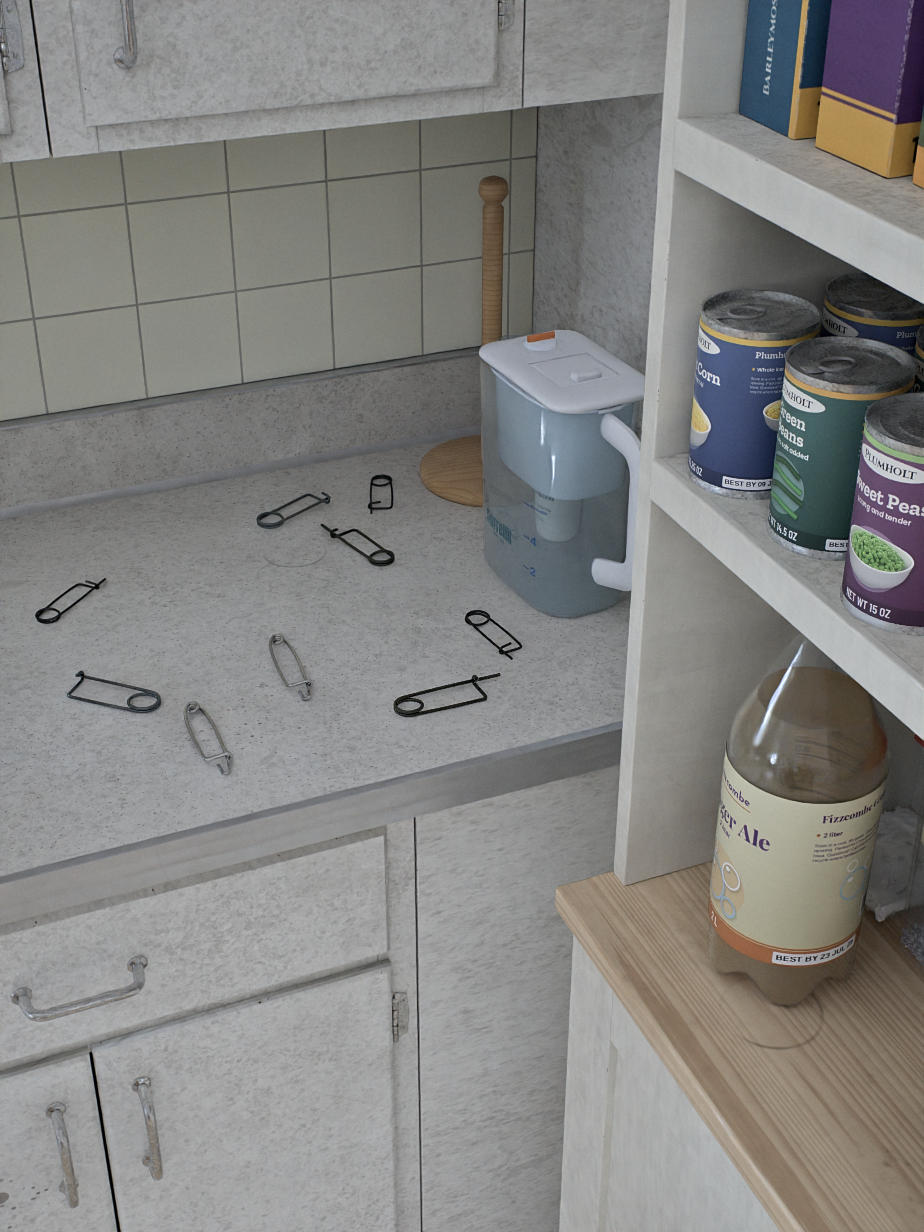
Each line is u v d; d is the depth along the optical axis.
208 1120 1.505
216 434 1.832
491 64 1.427
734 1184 1.132
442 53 1.405
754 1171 1.063
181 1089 1.472
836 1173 1.058
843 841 1.103
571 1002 1.357
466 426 1.956
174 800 1.350
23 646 1.551
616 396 1.474
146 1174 1.507
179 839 1.306
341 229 1.786
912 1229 1.022
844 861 1.114
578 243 1.784
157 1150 1.449
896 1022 1.172
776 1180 1.053
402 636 1.568
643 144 1.608
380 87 1.398
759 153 0.919
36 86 1.300
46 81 1.301
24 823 1.324
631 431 1.457
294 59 1.358
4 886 1.261
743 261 1.052
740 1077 1.127
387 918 1.476
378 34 1.375
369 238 1.804
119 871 1.298
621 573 1.519
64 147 1.331
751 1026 1.168
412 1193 1.690
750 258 1.053
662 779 1.254
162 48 1.312
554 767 1.430
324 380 1.852
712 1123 1.108
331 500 1.810
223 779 1.374
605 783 1.513
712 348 1.014
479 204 1.836
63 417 1.751
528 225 1.873
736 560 1.020
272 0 1.328
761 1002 1.188
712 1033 1.162
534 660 1.533
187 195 1.701
